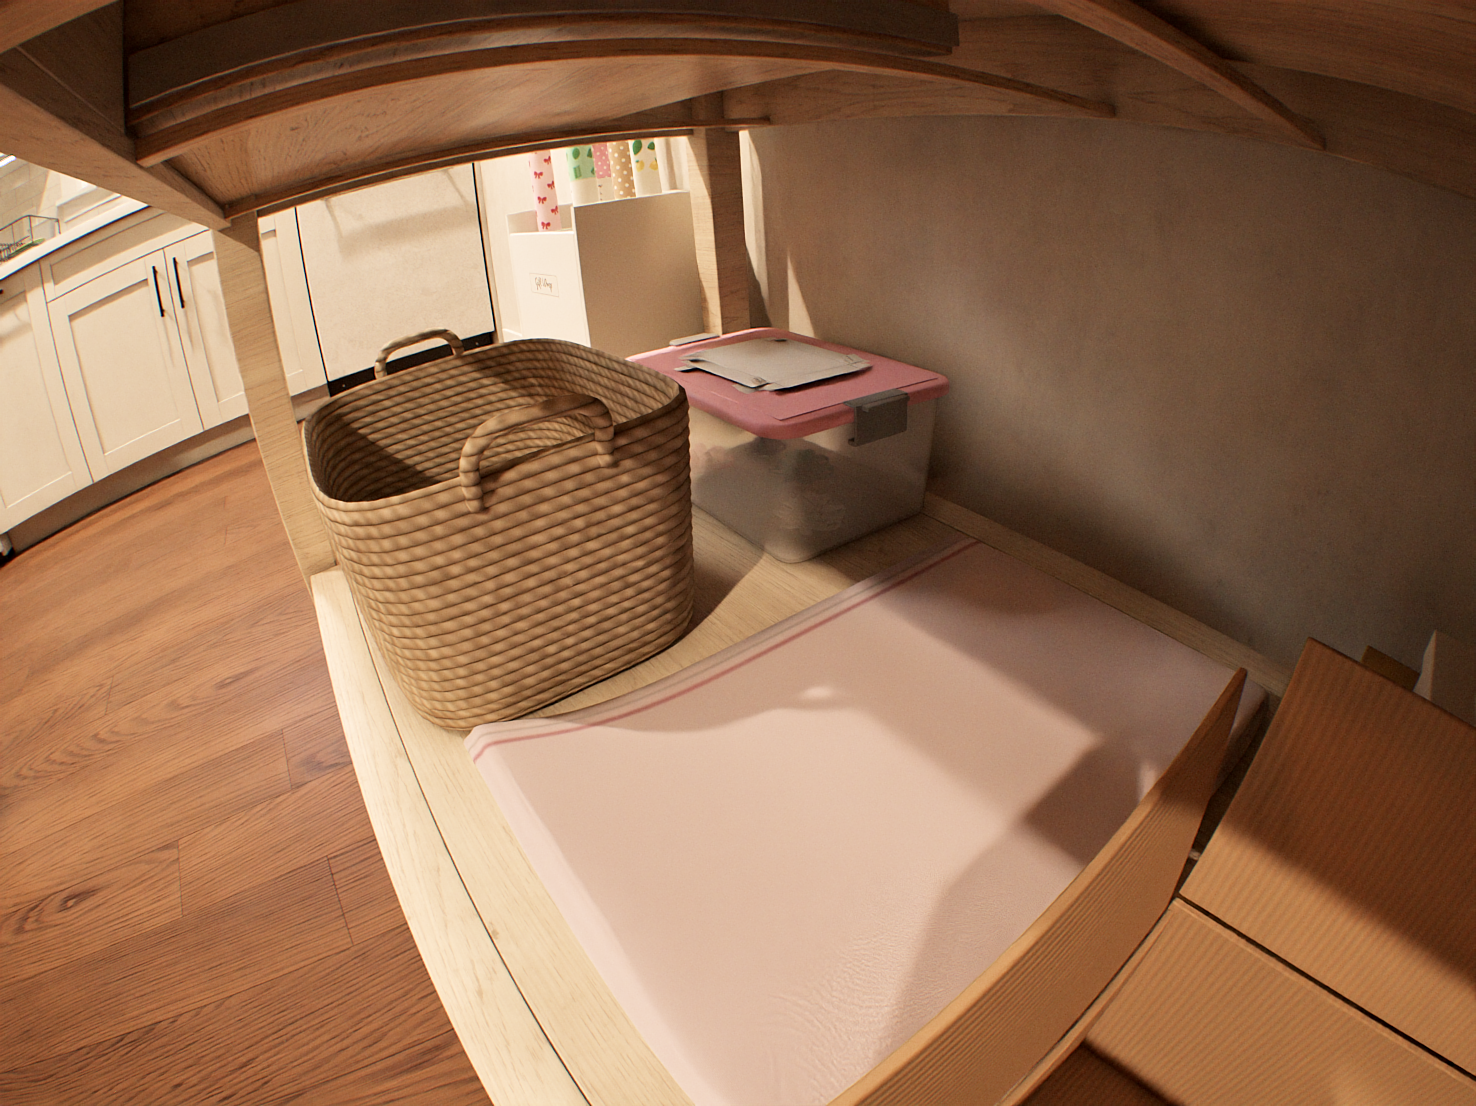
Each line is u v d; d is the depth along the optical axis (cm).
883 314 91.3
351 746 55.2
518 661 54.7
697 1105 26.7
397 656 52.0
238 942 50.9
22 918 44.3
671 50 27.4
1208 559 65.4
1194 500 64.6
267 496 147.8
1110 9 16.1
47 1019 34.9
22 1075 27.6
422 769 53.1
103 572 122.5
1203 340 57.3
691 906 37.2
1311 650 18.4
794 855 41.8
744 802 45.8
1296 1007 18.8
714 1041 29.4
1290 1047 19.2
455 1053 45.1
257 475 162.1
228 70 16.2
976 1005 11.6
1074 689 53.1
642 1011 30.9
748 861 41.0
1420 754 15.3
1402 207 34.9
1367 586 50.3
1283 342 50.4
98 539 140.8
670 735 51.5
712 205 95.3
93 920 48.0
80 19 7.6
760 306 111.8
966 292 78.9
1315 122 34.0
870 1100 10.3
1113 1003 27.8
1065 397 73.6
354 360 200.2
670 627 63.8
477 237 208.0
